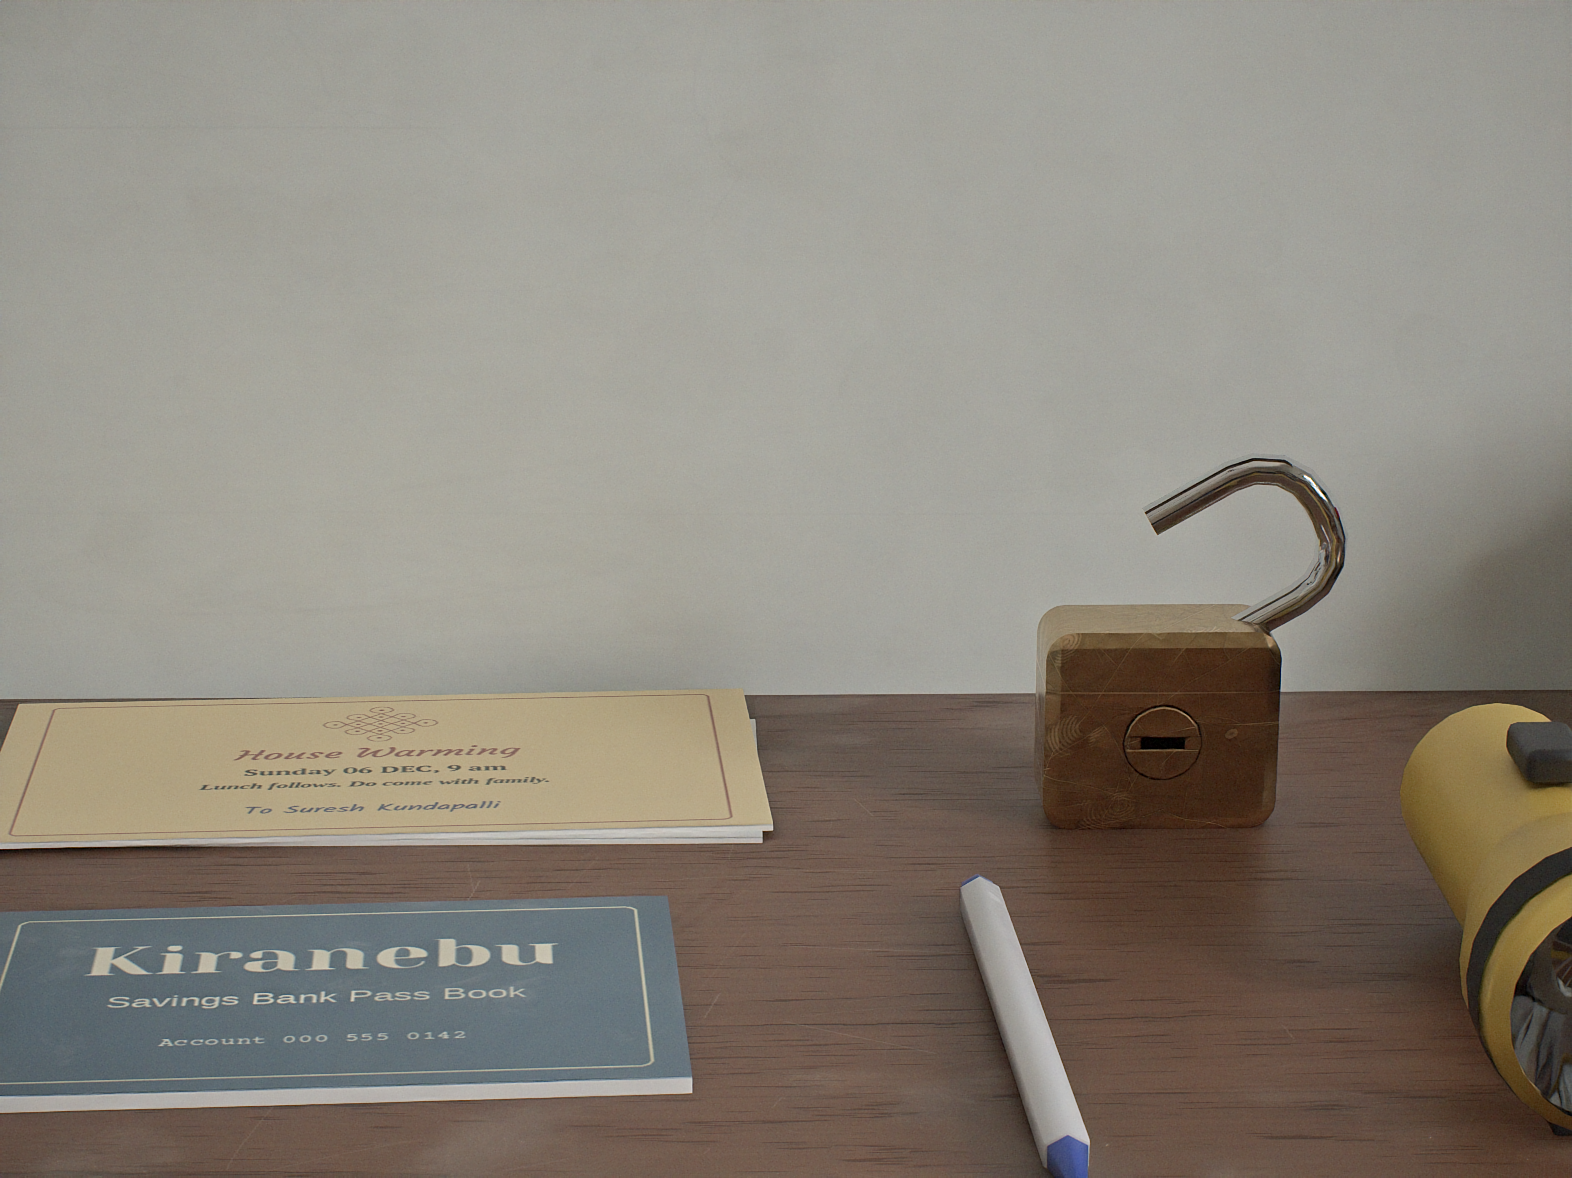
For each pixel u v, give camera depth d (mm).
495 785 803
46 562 872
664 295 858
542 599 878
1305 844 776
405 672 882
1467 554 881
